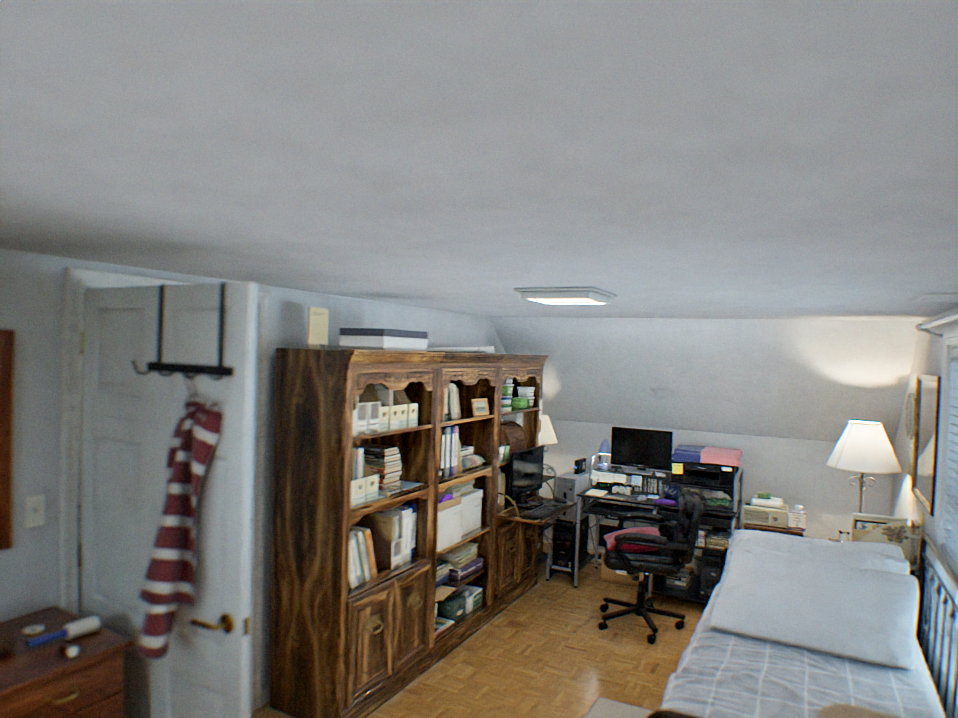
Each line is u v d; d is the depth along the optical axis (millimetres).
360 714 3095
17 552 2156
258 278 2840
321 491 3029
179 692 2090
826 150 861
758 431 5357
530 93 719
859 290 2467
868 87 653
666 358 5033
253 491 3135
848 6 503
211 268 2508
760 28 549
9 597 2131
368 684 3139
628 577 5131
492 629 4236
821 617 2722
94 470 2317
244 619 1957
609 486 5323
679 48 595
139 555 2184
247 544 1964
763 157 907
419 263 2186
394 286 3017
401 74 679
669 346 4915
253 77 694
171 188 1210
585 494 5065
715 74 647
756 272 2094
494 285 2822
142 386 2179
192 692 2061
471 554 4314
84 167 1068
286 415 3135
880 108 705
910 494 4013
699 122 784
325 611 3014
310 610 3057
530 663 3772
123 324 2235
